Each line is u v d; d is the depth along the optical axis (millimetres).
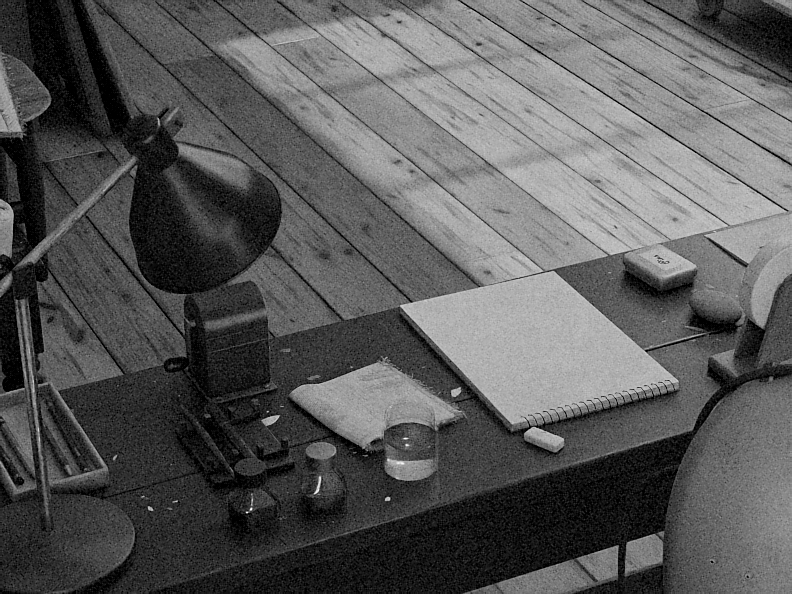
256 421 2100
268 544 1913
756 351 2202
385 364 2209
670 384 2153
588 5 5379
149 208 1842
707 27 5213
